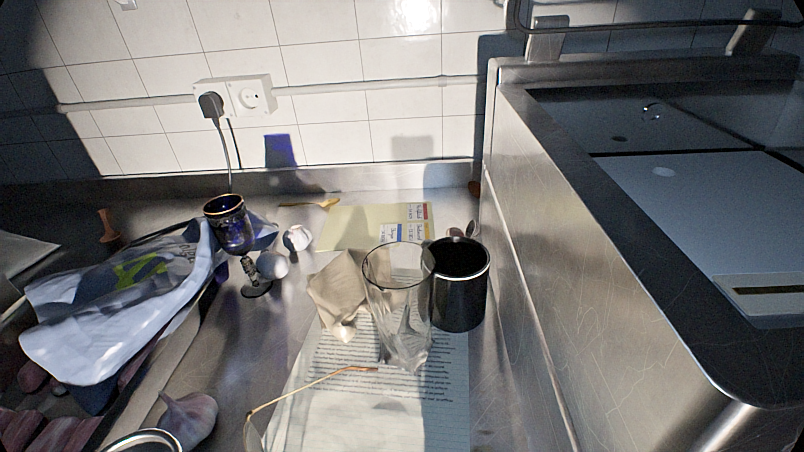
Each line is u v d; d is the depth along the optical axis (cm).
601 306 17.0
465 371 40.4
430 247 45.0
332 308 47.4
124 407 32.6
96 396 38.0
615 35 61.2
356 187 78.2
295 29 63.2
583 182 20.5
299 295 52.8
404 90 68.4
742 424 10.0
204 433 34.4
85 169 81.6
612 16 59.6
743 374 10.2
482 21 61.1
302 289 53.8
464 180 76.0
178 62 67.2
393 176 76.3
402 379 40.1
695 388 10.8
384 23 62.0
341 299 48.2
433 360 41.9
